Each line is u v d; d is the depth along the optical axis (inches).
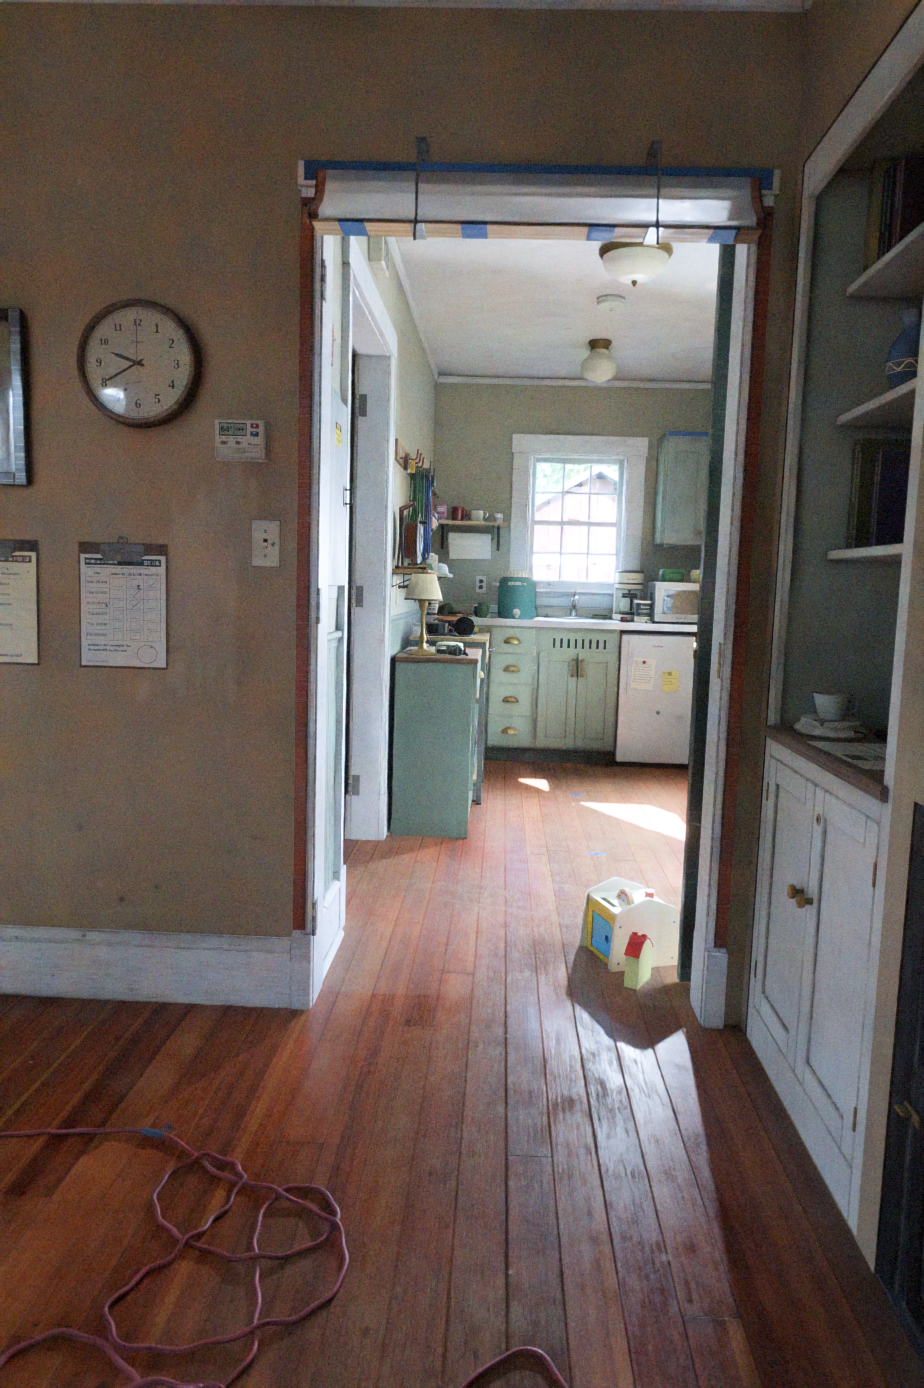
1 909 97.71
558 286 171.96
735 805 92.81
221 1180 68.94
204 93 88.25
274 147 88.56
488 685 233.32
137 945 96.85
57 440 92.24
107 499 92.70
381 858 150.53
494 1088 82.75
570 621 229.33
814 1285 60.35
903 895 59.08
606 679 231.71
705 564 99.99
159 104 88.49
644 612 233.04
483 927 121.59
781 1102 81.96
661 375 240.37
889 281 80.93
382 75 87.53
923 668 57.40
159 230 89.74
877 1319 57.66
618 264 149.92
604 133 87.42
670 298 176.91
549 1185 69.58
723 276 96.76
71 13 87.88
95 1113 76.99
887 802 62.18
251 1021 93.81
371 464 154.04
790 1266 61.99
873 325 85.75
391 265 152.14
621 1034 93.56
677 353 217.63
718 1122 78.57
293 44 87.50
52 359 91.40
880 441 82.23
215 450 90.65
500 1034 92.75
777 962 85.85
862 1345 55.63
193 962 96.71
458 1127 76.64
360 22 87.09
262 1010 96.28
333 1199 67.23
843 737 82.18
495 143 87.84
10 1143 72.59
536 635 231.57
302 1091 81.28
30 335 91.23
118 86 88.44
